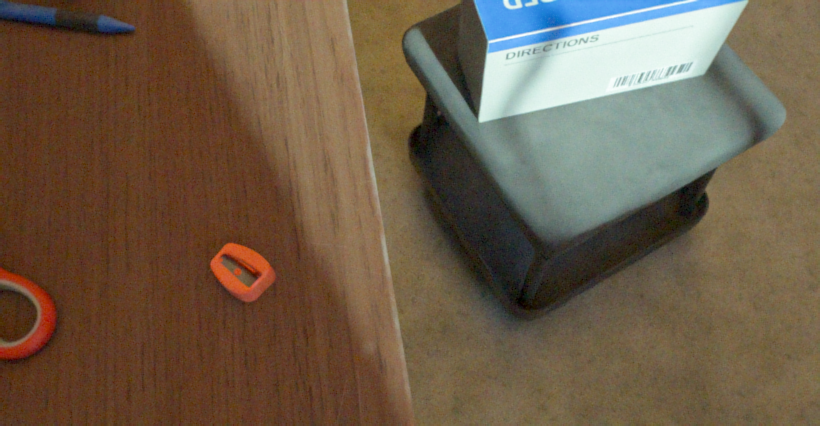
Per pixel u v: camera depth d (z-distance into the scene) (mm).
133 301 381
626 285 1167
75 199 406
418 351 1125
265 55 445
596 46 745
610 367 1113
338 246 393
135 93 434
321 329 374
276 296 382
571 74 783
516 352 1123
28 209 403
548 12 706
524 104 817
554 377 1107
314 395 360
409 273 1177
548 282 1074
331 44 448
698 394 1095
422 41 879
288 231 397
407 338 1133
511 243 1100
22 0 464
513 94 792
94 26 446
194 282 385
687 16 735
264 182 409
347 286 384
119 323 376
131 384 363
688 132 823
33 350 364
